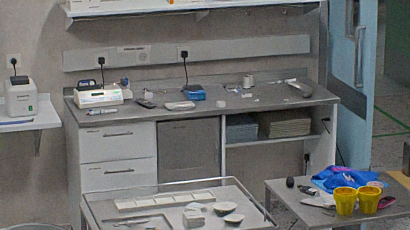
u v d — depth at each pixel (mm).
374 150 7663
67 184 6038
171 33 5951
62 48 5785
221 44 6014
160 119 5527
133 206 4256
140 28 5887
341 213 4203
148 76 5988
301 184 4544
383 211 4235
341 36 6053
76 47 5808
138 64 5900
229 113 5638
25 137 5876
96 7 5572
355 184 4516
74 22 5761
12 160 5894
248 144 5974
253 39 6064
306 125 6089
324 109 6006
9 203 5966
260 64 6175
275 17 6113
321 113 6057
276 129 6034
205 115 5598
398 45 9392
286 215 6475
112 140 5503
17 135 5858
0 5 5607
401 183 4541
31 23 5690
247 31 6087
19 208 5993
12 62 5679
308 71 6283
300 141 6410
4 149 5860
